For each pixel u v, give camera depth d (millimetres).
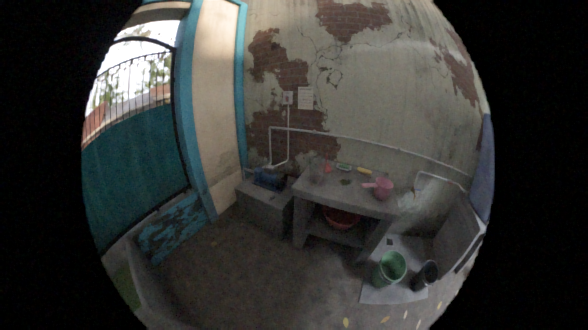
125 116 3072
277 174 1228
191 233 1095
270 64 1143
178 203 956
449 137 500
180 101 776
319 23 764
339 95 980
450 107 404
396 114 787
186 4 322
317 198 774
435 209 732
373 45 652
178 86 738
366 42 670
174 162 954
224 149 1411
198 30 637
